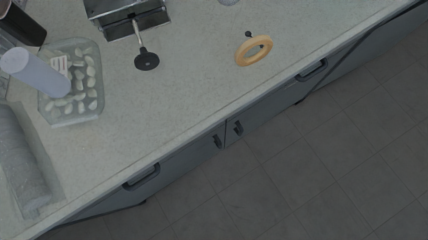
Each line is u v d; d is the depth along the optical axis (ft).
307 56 1.673
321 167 4.355
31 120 1.629
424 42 4.937
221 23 1.778
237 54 1.486
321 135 4.507
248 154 4.461
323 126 4.551
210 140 2.615
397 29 3.091
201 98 1.629
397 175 4.274
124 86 1.672
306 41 1.715
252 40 1.409
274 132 4.553
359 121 4.552
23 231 1.441
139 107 1.627
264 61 1.685
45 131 1.605
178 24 1.789
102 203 2.227
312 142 4.479
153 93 1.651
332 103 4.663
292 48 1.704
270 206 4.211
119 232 4.184
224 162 4.438
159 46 1.745
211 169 4.412
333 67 3.159
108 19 1.806
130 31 1.772
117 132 1.587
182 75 1.679
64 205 1.475
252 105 2.272
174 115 1.604
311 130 4.539
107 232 4.191
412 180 4.244
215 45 1.732
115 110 1.628
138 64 1.524
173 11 1.820
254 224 4.144
